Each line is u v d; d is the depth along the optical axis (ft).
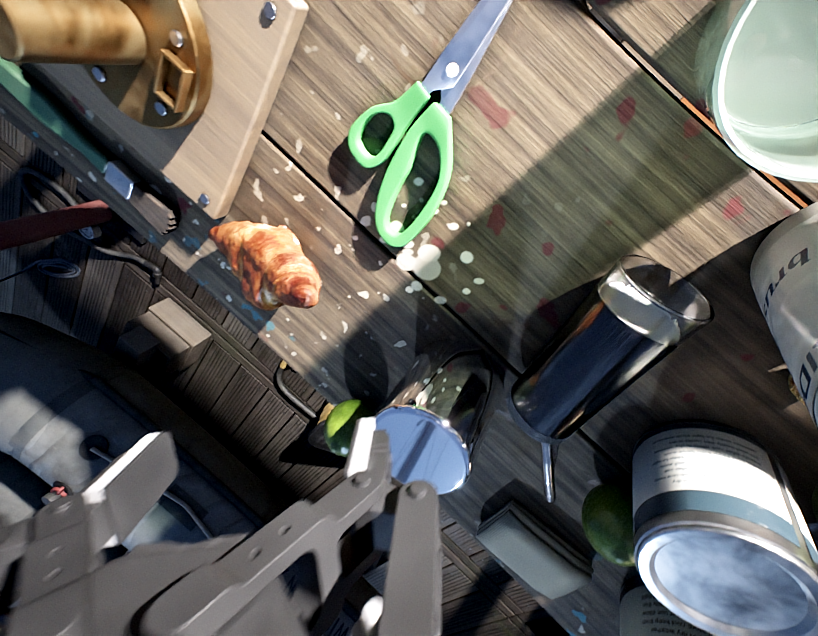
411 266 1.300
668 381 1.157
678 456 1.091
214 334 6.121
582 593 1.629
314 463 6.565
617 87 0.929
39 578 0.403
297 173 1.316
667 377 1.153
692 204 0.967
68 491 4.600
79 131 1.549
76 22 1.053
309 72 1.168
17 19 0.969
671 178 0.961
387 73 1.090
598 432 1.305
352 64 1.115
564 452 1.386
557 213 1.075
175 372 6.904
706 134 0.911
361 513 0.467
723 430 1.128
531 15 0.933
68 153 1.657
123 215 1.698
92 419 4.617
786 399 1.074
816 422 0.629
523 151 1.045
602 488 1.294
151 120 1.298
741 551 0.928
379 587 7.333
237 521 4.736
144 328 5.543
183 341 5.887
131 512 0.574
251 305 1.653
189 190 1.434
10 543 0.495
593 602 1.626
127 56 1.169
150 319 5.827
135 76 1.252
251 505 4.893
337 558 0.449
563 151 1.013
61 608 0.363
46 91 1.548
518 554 1.566
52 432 4.536
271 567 0.386
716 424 1.147
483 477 1.575
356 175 1.242
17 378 4.617
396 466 1.217
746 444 1.100
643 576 1.044
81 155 1.637
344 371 1.617
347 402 1.551
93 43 1.088
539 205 1.083
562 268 1.129
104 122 1.524
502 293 1.225
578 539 1.523
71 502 0.514
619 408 1.244
